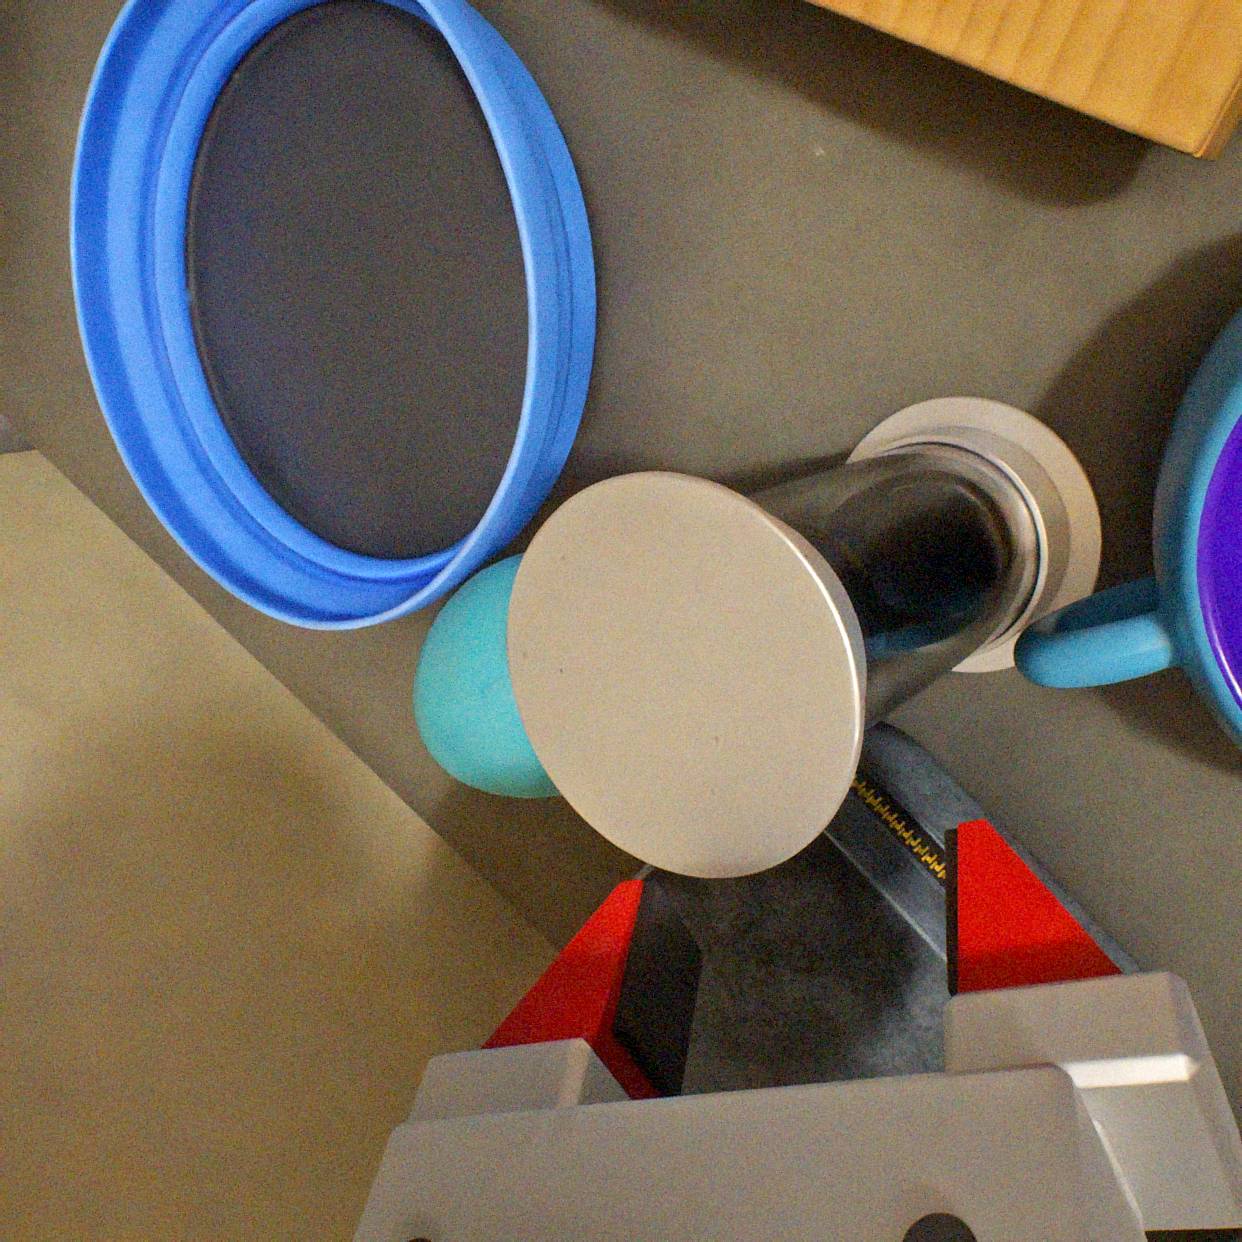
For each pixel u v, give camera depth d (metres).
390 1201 0.125
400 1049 0.358
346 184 0.339
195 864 0.383
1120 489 0.244
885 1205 0.102
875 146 0.256
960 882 0.146
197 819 0.398
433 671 0.288
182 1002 0.344
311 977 0.366
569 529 0.180
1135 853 0.259
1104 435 0.243
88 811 0.384
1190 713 0.246
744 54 0.268
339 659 0.395
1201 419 0.179
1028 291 0.245
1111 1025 0.119
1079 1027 0.120
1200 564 0.178
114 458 0.442
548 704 0.190
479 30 0.282
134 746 0.412
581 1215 0.114
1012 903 0.140
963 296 0.253
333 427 0.365
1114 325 0.237
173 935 0.360
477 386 0.330
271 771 0.427
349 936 0.383
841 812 0.247
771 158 0.270
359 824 0.422
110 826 0.383
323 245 0.348
